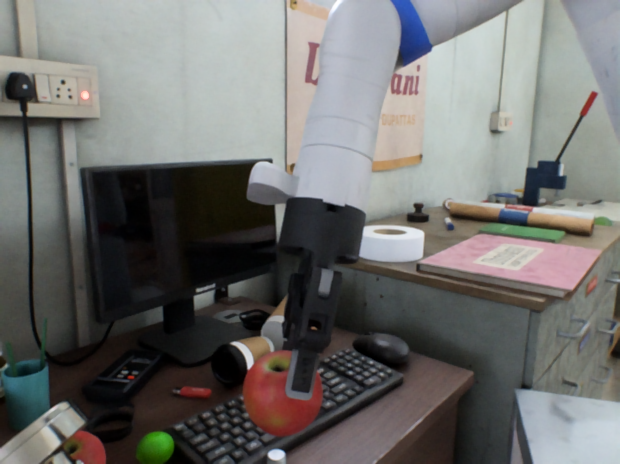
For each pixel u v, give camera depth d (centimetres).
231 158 114.0
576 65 261.9
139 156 96.3
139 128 95.4
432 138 188.8
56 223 86.0
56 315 88.3
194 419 64.6
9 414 65.9
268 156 123.1
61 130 84.0
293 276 43.8
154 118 97.6
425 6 47.2
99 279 74.1
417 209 161.2
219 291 116.3
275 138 124.1
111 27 88.6
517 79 251.2
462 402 99.6
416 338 104.4
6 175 79.1
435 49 181.0
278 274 128.2
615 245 144.8
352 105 44.3
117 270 76.1
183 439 61.3
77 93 81.9
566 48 263.7
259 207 99.7
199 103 105.2
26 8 77.1
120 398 71.5
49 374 80.8
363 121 44.6
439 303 99.9
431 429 78.1
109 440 63.5
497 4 49.5
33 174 82.1
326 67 44.8
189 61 101.9
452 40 190.3
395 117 164.3
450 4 47.3
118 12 89.2
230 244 94.2
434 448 80.2
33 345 85.9
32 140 81.2
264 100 119.4
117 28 89.5
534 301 87.5
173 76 99.5
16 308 83.0
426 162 187.8
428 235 140.0
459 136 207.2
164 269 82.9
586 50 59.1
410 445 72.8
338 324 117.6
